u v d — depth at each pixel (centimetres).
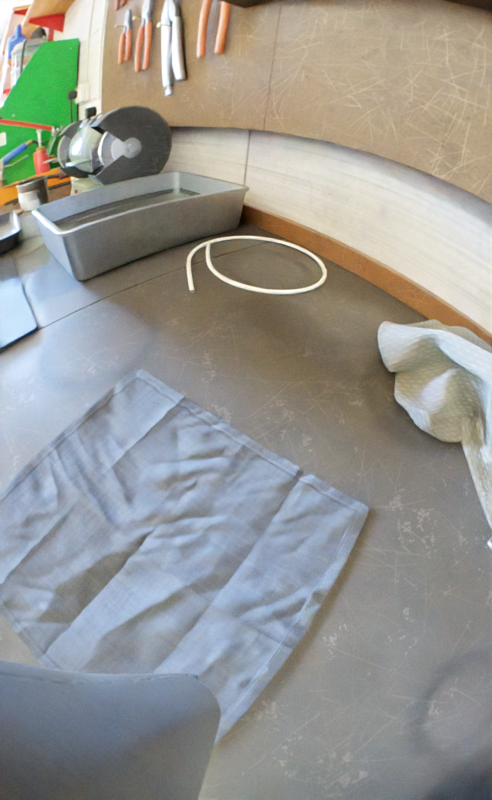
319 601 13.1
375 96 20.2
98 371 22.0
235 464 18.2
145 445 18.3
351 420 21.5
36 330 24.3
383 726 7.8
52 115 64.5
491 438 19.4
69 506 14.9
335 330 28.3
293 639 11.7
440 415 21.4
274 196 41.9
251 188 44.0
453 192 23.8
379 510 17.0
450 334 19.4
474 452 20.2
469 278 27.7
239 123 33.7
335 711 8.8
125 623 11.2
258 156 39.2
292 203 40.4
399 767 5.3
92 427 18.6
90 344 23.9
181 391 21.6
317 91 23.8
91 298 28.4
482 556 14.6
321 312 30.0
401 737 7.0
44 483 15.4
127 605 11.9
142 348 24.1
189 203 33.4
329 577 14.1
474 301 28.5
